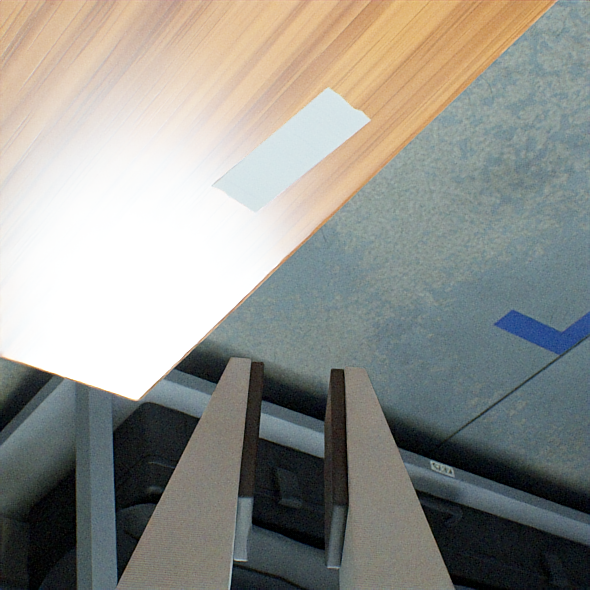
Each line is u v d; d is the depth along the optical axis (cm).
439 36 32.9
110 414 162.6
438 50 33.3
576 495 241.0
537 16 32.8
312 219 37.8
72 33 31.3
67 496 186.7
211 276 39.3
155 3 30.9
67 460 186.6
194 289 39.7
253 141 35.0
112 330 40.8
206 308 40.5
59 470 188.5
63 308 39.6
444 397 208.1
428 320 190.7
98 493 153.3
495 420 215.8
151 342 41.6
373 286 182.5
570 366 205.7
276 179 36.2
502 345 198.5
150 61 32.3
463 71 34.0
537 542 221.0
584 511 246.6
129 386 43.3
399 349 195.7
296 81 33.5
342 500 14.6
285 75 33.3
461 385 205.9
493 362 201.9
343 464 15.3
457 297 187.2
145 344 41.6
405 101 34.5
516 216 174.4
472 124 159.3
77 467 157.8
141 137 34.3
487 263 181.8
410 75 33.8
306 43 32.5
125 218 36.7
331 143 35.4
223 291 40.0
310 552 177.5
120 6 30.8
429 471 203.1
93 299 39.4
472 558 205.5
